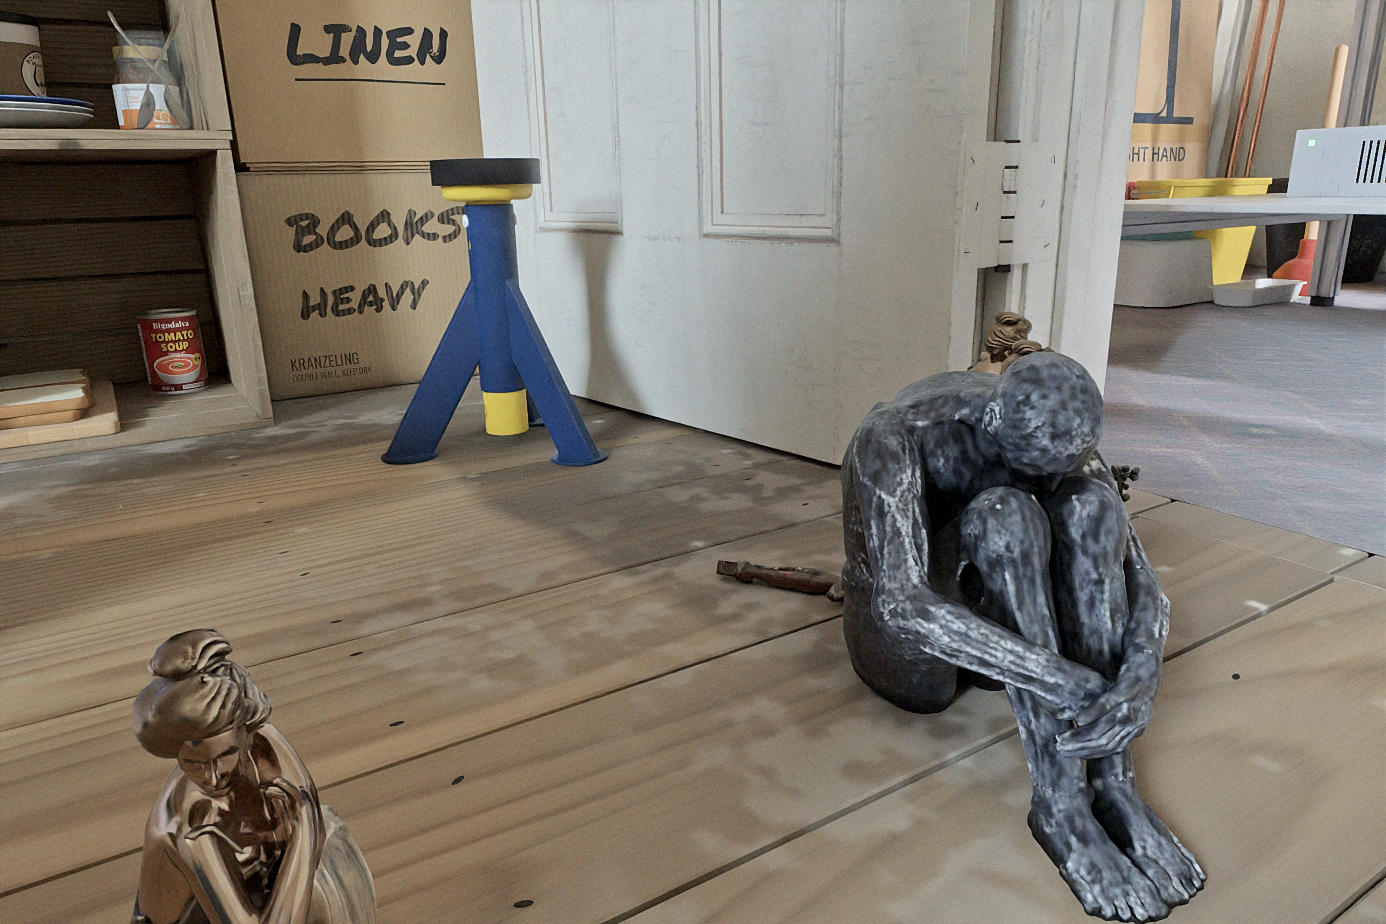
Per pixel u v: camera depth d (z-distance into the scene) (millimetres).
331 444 1074
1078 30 800
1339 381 1271
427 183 1343
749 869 393
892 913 367
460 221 1381
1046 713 390
